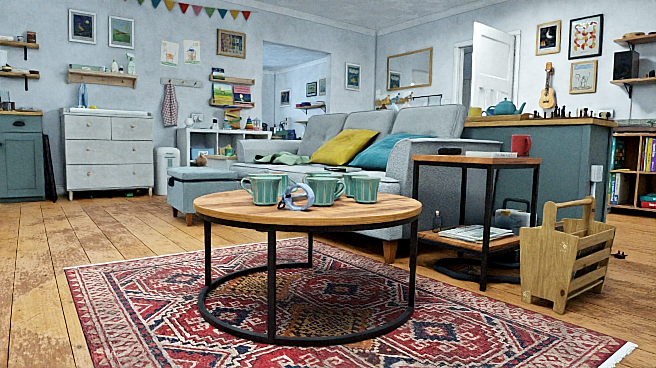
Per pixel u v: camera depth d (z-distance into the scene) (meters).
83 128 4.035
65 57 4.300
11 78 4.030
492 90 4.783
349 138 2.962
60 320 1.300
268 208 1.277
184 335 1.218
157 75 4.894
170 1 4.882
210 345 1.161
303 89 9.819
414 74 6.276
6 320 1.279
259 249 2.273
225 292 1.592
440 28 5.864
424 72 6.120
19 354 1.074
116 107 4.657
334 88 6.501
